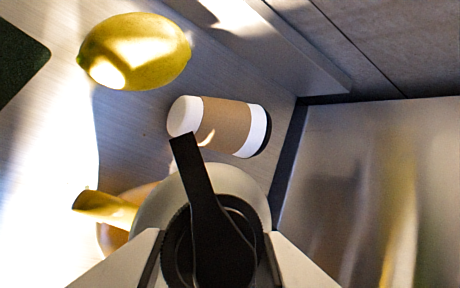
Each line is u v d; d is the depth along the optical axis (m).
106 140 0.356
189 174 0.094
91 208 0.260
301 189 0.502
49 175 0.317
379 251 0.400
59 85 0.331
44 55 0.299
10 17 0.310
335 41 0.462
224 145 0.407
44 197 0.312
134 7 0.395
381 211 0.423
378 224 0.417
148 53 0.330
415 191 0.414
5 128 0.298
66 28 0.342
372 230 0.417
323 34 0.454
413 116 0.467
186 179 0.093
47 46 0.328
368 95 0.578
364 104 0.521
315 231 0.456
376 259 0.397
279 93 0.550
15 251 0.293
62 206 0.321
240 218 0.105
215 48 0.470
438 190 0.400
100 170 0.348
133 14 0.340
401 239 0.394
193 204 0.092
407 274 0.372
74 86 0.340
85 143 0.341
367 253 0.406
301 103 0.669
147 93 0.393
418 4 0.369
